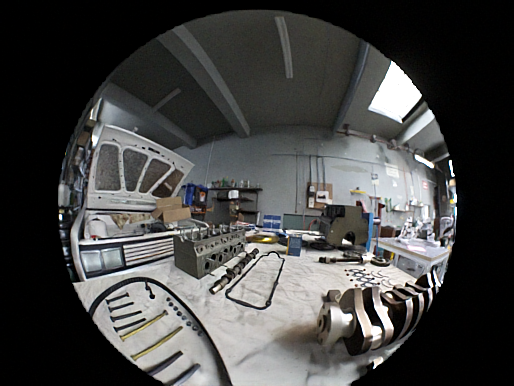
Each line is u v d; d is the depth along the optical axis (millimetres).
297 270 448
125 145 595
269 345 120
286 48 641
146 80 775
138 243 574
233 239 559
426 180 1225
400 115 946
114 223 697
